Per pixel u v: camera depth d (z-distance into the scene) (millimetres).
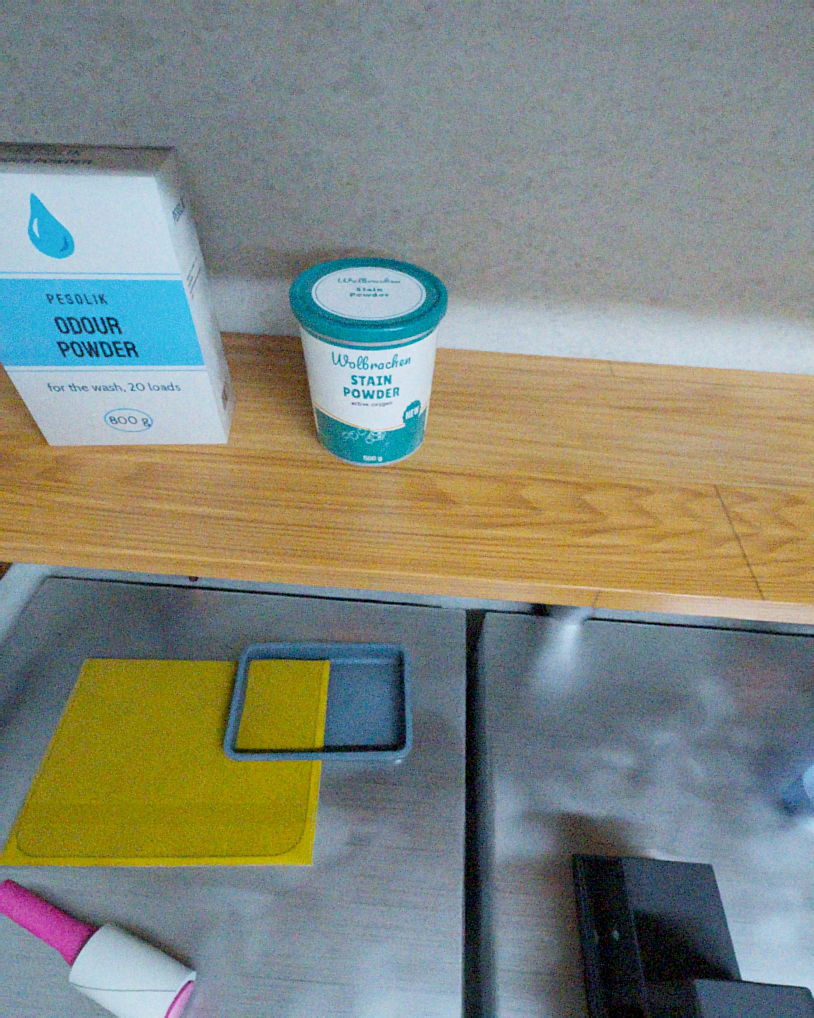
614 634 852
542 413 512
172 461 448
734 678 811
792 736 757
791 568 401
